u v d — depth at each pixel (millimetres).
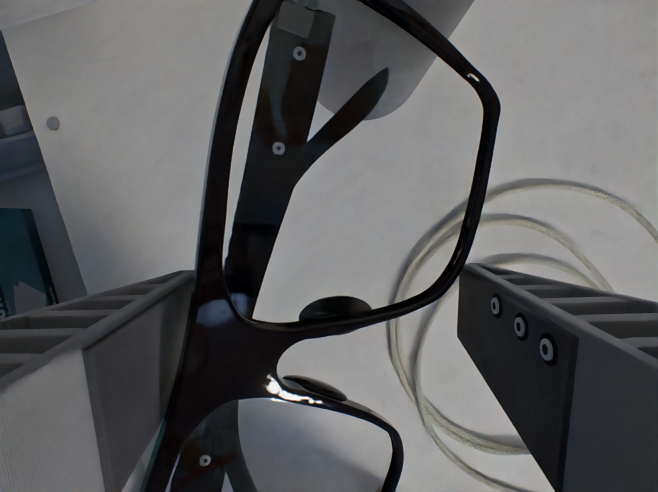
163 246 243
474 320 88
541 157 237
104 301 73
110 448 56
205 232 67
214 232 67
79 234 243
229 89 66
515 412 69
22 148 325
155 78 236
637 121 235
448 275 93
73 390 50
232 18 233
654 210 238
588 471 51
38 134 239
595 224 239
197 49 235
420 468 251
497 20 232
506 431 249
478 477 247
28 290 347
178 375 71
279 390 79
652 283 241
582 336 52
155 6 233
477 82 91
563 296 73
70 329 57
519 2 231
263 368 76
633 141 236
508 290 73
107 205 242
